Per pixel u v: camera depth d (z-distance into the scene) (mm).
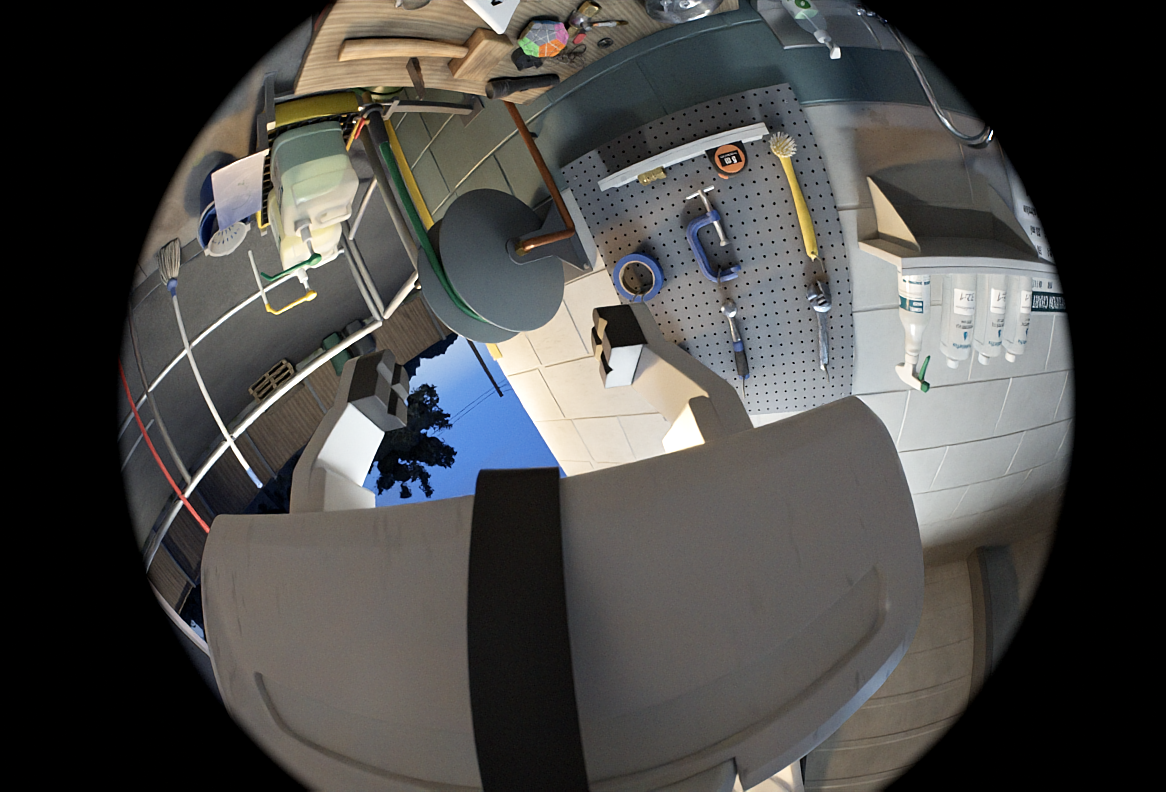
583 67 321
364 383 58
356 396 56
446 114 504
